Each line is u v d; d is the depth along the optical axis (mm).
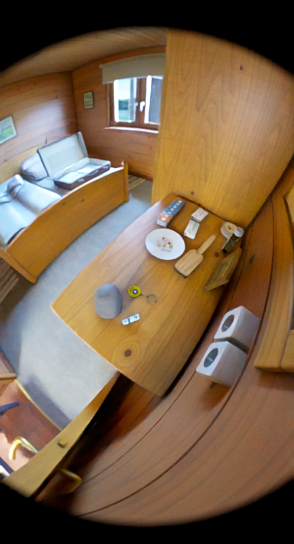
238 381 156
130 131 1641
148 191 2126
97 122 1667
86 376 999
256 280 300
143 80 784
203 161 502
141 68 569
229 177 489
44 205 1071
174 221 607
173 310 435
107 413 814
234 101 205
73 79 793
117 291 400
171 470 82
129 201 1976
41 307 1233
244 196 509
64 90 939
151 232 545
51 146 1071
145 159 1994
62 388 919
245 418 90
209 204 664
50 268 1432
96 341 382
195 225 580
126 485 76
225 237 588
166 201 674
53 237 1289
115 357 366
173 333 404
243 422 88
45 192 1168
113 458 194
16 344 1029
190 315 430
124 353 373
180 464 86
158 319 421
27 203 1132
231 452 61
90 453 307
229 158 421
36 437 590
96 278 470
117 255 513
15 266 1021
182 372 374
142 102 1133
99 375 1015
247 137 302
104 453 249
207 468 58
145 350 379
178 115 370
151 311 431
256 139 285
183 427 164
